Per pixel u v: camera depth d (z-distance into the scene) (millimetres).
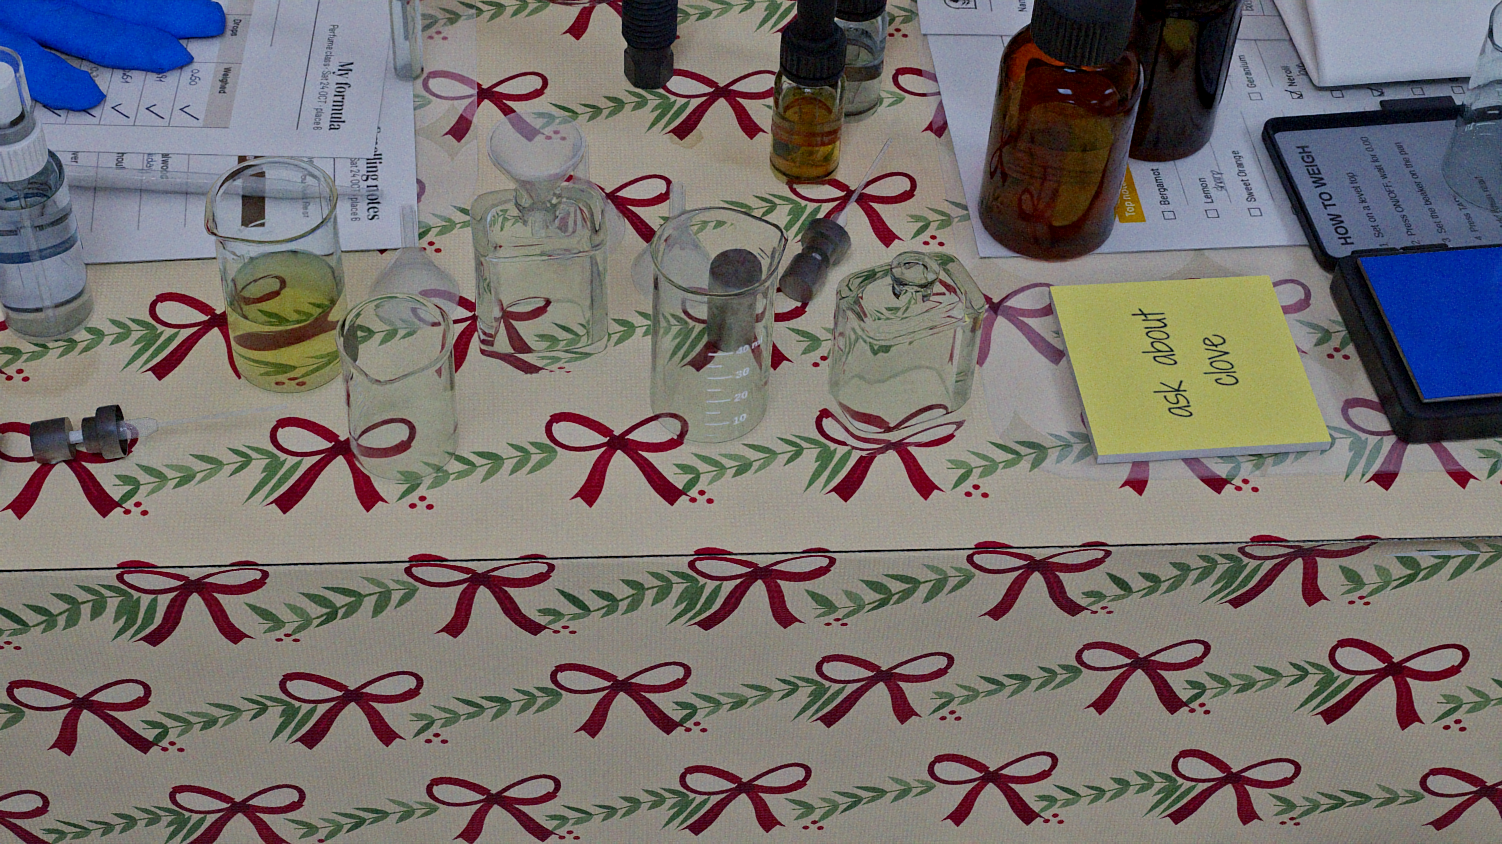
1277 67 890
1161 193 839
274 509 726
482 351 775
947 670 782
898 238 821
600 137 849
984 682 789
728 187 834
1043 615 763
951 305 800
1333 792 835
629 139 849
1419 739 812
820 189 836
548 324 785
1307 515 744
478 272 800
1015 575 744
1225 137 861
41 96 837
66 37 855
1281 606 771
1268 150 854
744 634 757
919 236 822
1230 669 794
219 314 781
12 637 732
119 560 710
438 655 754
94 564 709
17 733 769
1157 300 797
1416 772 824
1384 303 783
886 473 748
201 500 727
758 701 786
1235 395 769
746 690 781
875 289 803
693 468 745
